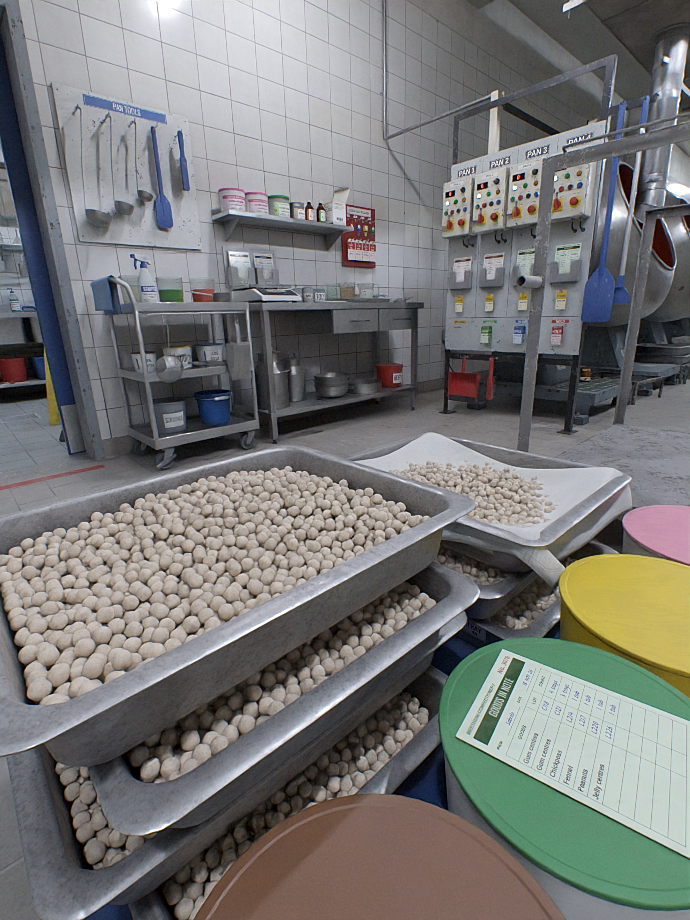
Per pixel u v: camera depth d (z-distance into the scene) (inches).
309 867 13.38
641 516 35.54
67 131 85.48
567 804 14.90
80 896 13.81
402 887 12.84
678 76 103.45
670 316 157.69
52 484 87.94
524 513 35.98
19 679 14.77
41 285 95.29
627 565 28.81
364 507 27.05
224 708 17.82
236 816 18.47
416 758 21.90
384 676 20.78
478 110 112.31
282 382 112.58
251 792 17.02
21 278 195.76
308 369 137.32
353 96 127.62
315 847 13.90
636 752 16.50
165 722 14.98
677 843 13.58
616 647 22.02
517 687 19.62
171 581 19.72
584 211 96.48
